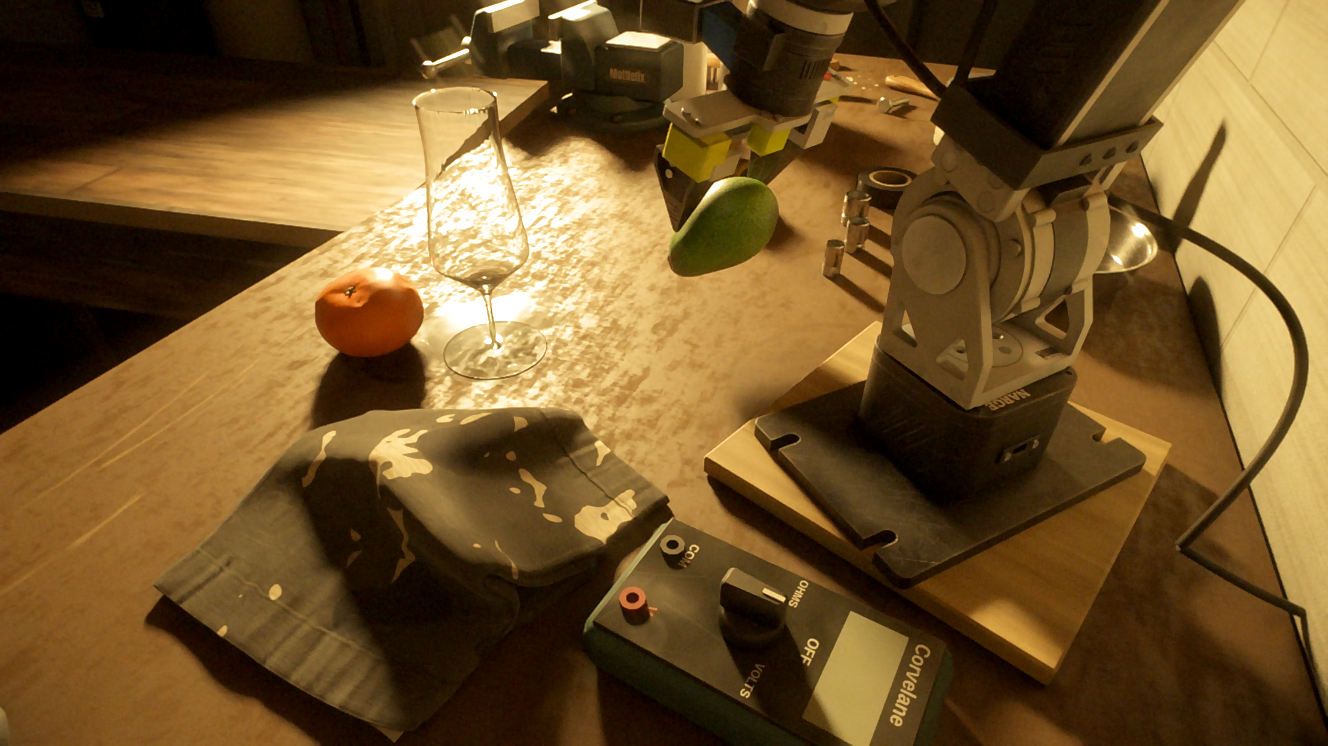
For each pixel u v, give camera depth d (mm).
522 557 335
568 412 437
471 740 297
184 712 305
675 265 499
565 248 637
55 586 353
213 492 404
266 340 521
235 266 1068
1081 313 352
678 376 492
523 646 331
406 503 336
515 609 327
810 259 626
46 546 373
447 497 353
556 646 331
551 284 588
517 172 772
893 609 348
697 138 393
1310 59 479
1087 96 260
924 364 356
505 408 432
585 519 380
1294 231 443
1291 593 356
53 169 1071
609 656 304
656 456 430
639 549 375
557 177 763
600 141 850
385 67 2875
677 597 315
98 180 1041
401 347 516
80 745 293
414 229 663
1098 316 559
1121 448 408
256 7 2566
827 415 427
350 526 367
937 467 367
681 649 295
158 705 307
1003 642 321
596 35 863
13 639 331
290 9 2657
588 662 325
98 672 318
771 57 396
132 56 1572
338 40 2781
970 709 310
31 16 2665
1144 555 376
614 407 466
